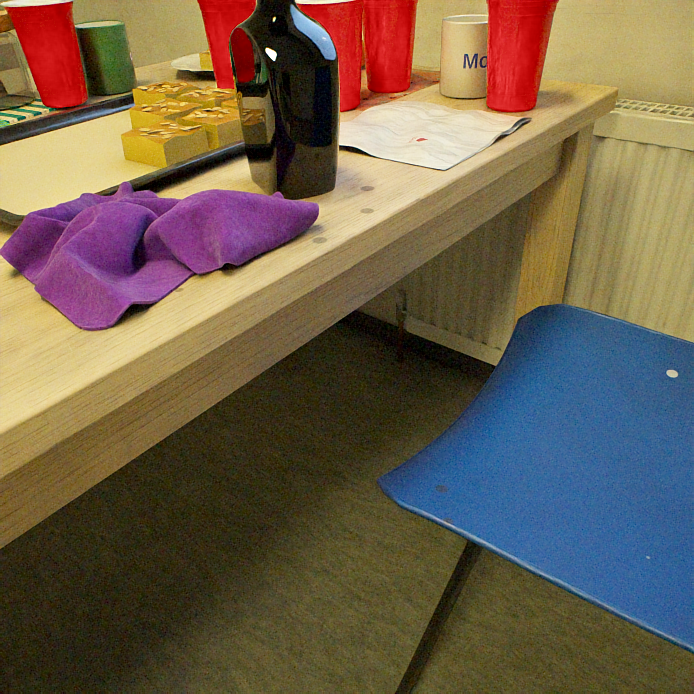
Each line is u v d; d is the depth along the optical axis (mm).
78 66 892
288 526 1207
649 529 620
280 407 1503
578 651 982
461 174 622
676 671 950
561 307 924
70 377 364
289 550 1161
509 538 592
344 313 613
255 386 1575
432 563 1126
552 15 746
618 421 756
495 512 624
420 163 646
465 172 626
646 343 852
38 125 795
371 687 949
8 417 336
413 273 1418
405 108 796
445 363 1606
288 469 1332
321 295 573
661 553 594
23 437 340
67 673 984
